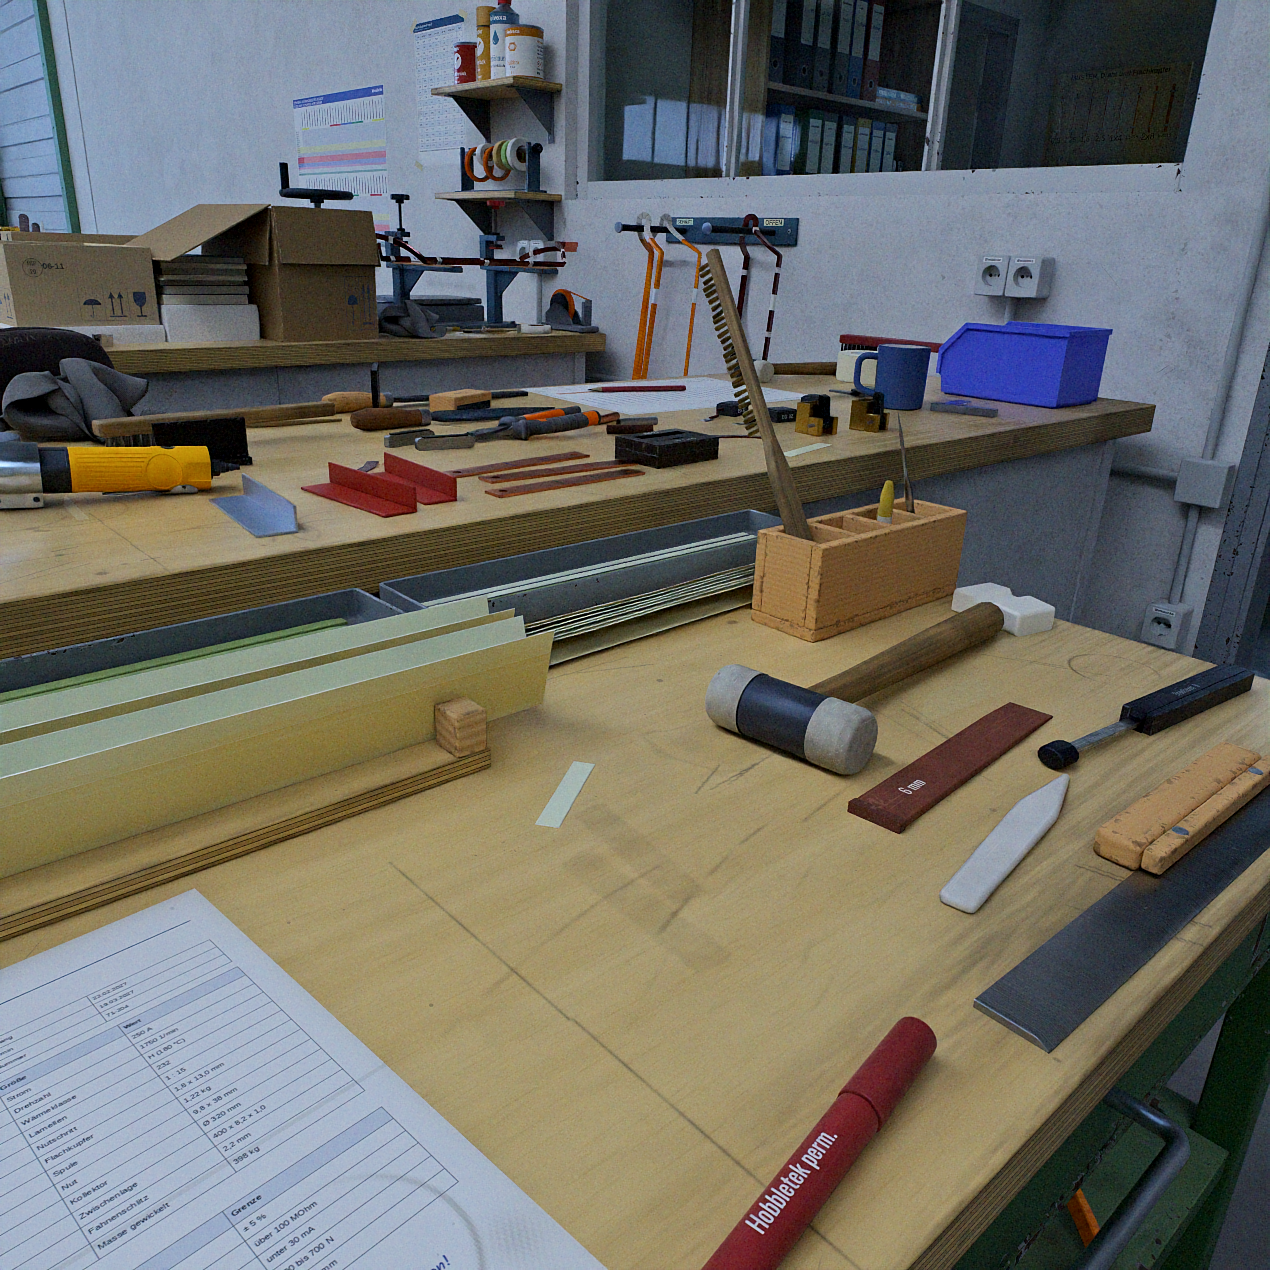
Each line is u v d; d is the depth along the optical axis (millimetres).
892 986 410
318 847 489
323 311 2328
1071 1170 472
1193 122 1759
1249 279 1689
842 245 2283
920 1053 357
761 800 546
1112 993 410
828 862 492
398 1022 382
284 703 493
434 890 460
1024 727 634
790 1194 299
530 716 633
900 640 782
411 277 2662
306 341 2321
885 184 2219
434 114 3316
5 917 415
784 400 1663
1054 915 459
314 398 2372
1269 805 552
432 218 3454
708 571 910
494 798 538
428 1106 345
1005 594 843
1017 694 692
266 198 4341
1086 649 777
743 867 486
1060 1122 364
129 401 1223
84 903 435
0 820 424
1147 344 1851
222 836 474
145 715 479
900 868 490
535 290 3126
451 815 521
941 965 424
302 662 543
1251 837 520
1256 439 1748
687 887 469
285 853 484
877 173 2227
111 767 447
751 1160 329
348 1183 316
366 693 524
